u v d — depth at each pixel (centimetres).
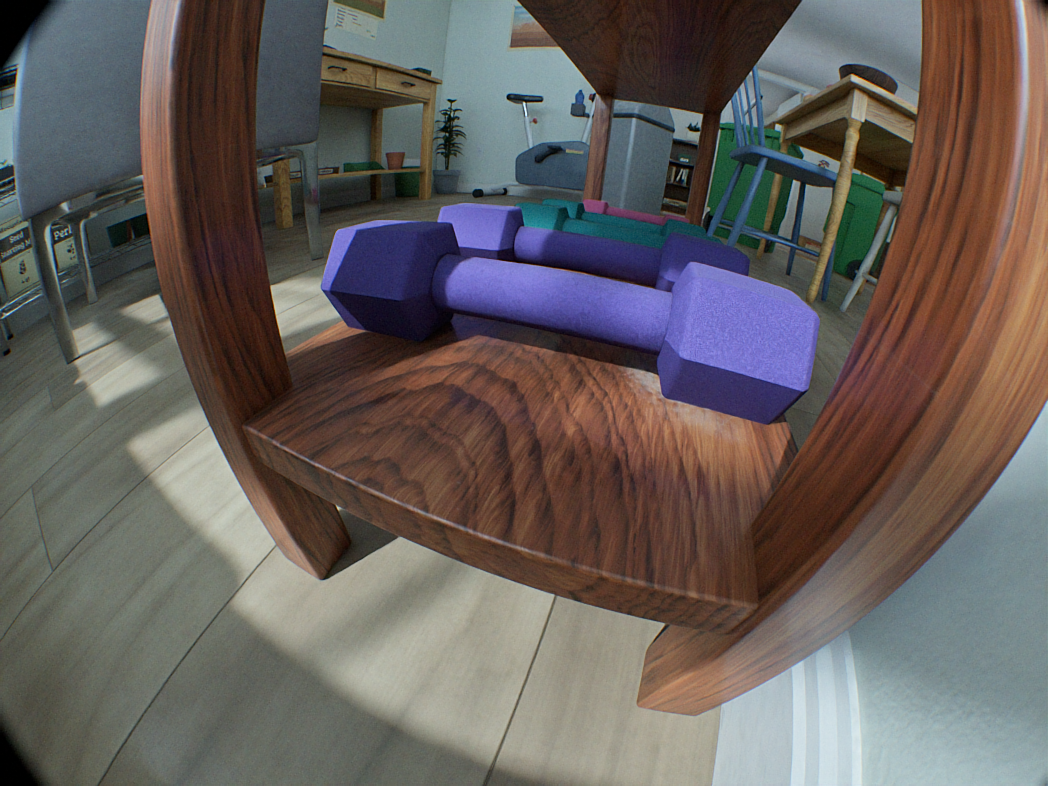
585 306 15.4
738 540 10.0
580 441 13.3
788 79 271.9
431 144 203.6
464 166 290.4
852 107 61.4
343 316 18.4
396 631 16.8
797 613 7.3
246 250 9.9
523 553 9.4
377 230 15.7
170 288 8.6
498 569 10.2
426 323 17.9
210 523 19.0
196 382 11.0
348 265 16.1
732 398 14.5
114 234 62.5
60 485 14.9
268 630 14.7
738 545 9.8
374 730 12.0
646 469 12.3
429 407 14.0
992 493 5.1
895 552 5.5
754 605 8.1
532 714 14.0
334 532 18.8
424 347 18.0
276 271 70.2
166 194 6.4
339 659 14.6
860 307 118.7
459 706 14.0
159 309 50.9
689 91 45.5
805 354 12.3
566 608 19.3
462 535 9.8
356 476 10.6
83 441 20.1
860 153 112.7
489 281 16.1
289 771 8.8
